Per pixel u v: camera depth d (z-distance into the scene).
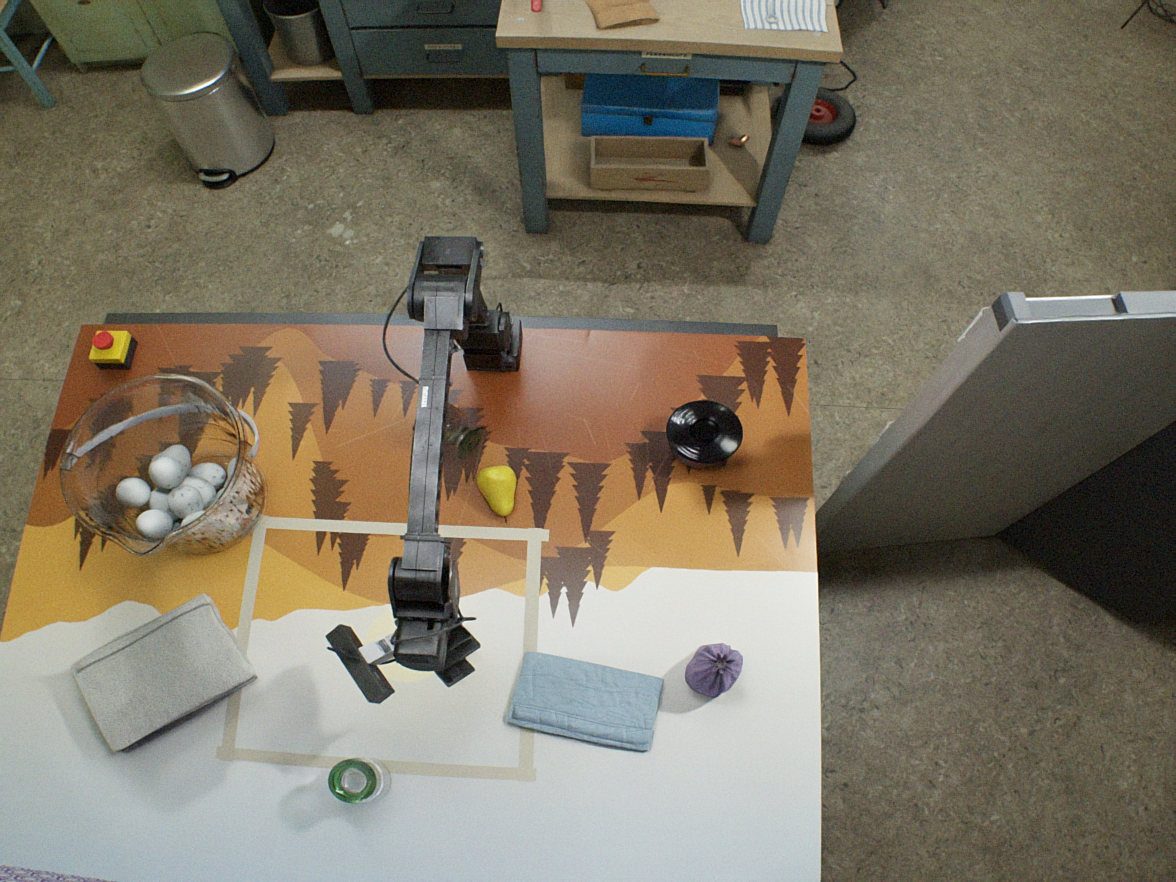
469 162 2.838
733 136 2.634
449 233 2.729
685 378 1.704
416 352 1.725
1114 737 2.148
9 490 2.408
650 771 1.434
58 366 2.562
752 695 1.481
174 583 1.550
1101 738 2.148
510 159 2.842
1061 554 2.184
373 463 1.638
